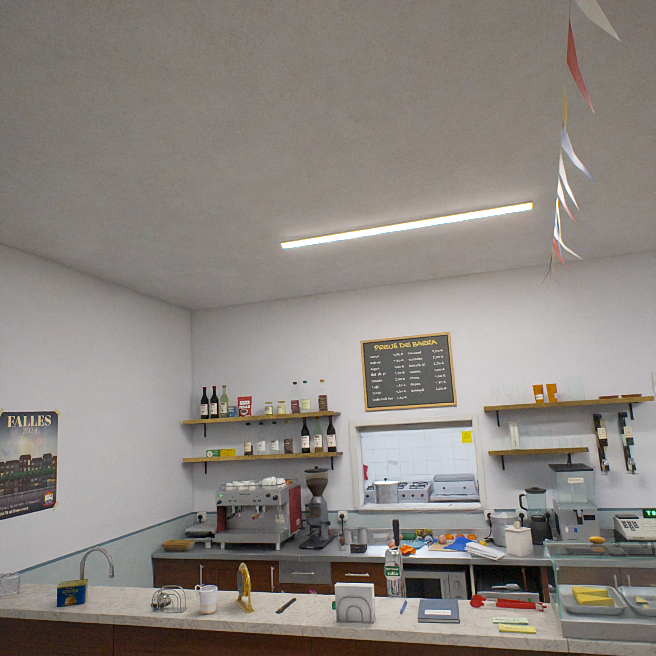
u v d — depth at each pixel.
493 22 1.517
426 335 4.229
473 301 4.183
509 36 1.578
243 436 4.586
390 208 2.814
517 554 3.301
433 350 4.202
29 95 1.720
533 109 1.967
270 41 1.541
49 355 3.241
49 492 3.131
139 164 2.202
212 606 2.092
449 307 4.232
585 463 3.773
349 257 3.615
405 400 4.206
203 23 1.458
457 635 1.761
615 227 3.320
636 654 1.607
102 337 3.721
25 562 2.923
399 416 4.215
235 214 2.775
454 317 4.208
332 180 2.450
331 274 4.004
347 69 1.683
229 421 4.456
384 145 2.164
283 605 2.099
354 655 1.942
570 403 3.659
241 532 3.953
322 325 4.529
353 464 4.252
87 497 3.424
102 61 1.583
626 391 3.767
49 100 1.751
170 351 4.536
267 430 4.529
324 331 4.515
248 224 2.922
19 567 2.883
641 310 3.819
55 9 1.381
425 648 1.875
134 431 3.955
